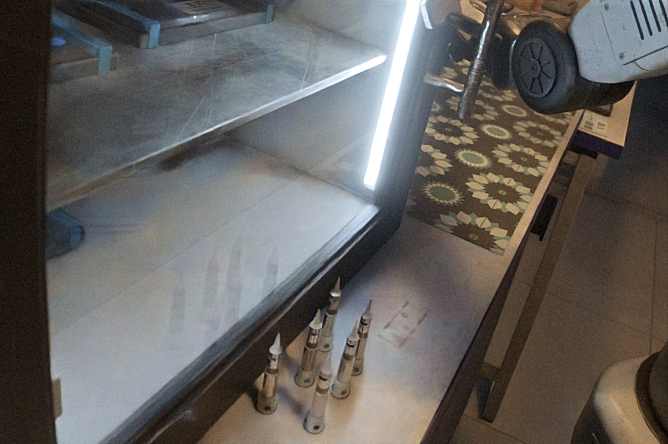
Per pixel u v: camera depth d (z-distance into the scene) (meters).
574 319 1.785
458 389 0.808
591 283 1.992
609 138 1.113
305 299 0.380
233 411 0.324
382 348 0.406
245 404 0.331
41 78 0.146
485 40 0.438
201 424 0.293
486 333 0.967
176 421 0.267
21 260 0.155
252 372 0.336
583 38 0.403
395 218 0.521
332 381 0.366
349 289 0.455
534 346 1.627
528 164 0.763
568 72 0.411
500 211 0.631
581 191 1.156
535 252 2.089
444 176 0.672
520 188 0.693
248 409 0.329
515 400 1.422
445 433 0.909
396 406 0.361
